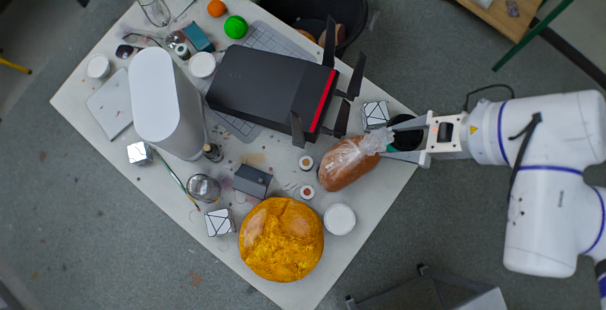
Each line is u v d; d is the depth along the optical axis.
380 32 2.016
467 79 1.966
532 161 0.451
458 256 1.768
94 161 1.848
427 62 1.982
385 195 0.930
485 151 0.530
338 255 0.898
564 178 0.424
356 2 1.668
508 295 1.725
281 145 0.954
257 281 0.882
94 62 0.964
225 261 0.891
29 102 1.916
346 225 0.881
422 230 1.795
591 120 0.398
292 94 0.884
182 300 1.710
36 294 1.691
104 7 2.046
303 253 0.816
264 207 0.850
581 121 0.407
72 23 2.025
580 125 0.408
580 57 1.937
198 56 0.965
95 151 1.859
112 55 1.005
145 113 0.721
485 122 0.522
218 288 1.727
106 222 1.782
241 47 0.948
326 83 0.888
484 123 0.523
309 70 0.896
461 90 1.951
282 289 0.879
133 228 1.779
